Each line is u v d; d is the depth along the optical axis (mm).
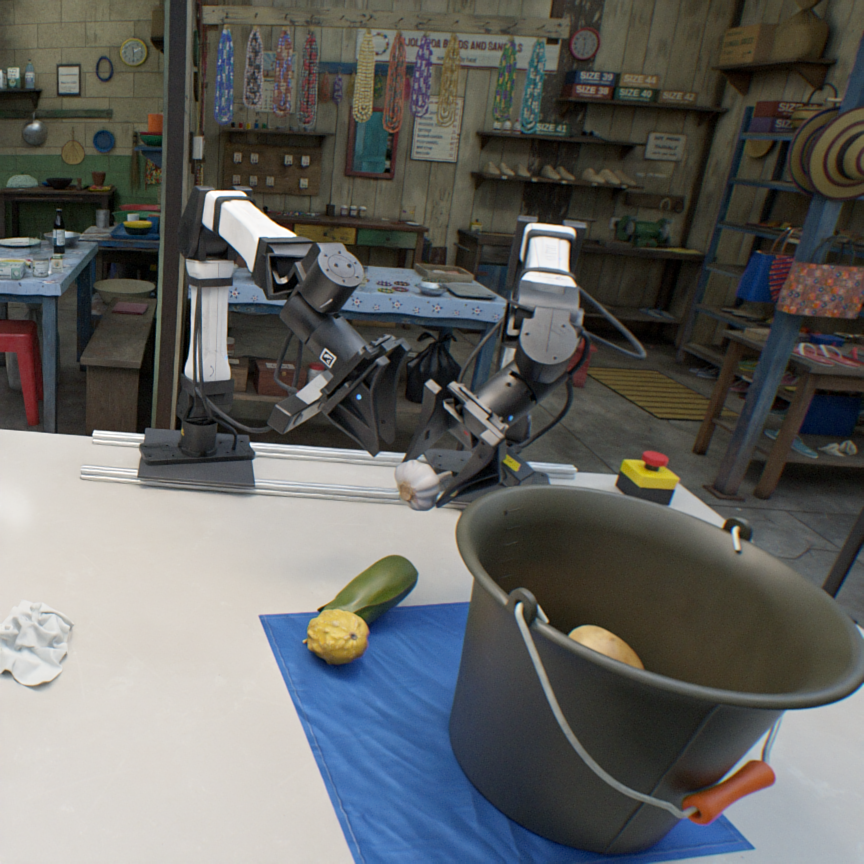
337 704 712
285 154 5133
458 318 2619
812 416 2631
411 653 776
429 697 709
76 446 1343
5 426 3448
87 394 3184
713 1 4005
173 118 2535
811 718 618
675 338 4626
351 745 658
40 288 2979
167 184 2630
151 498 1154
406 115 4824
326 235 4850
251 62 2384
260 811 595
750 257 3853
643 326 4878
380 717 689
